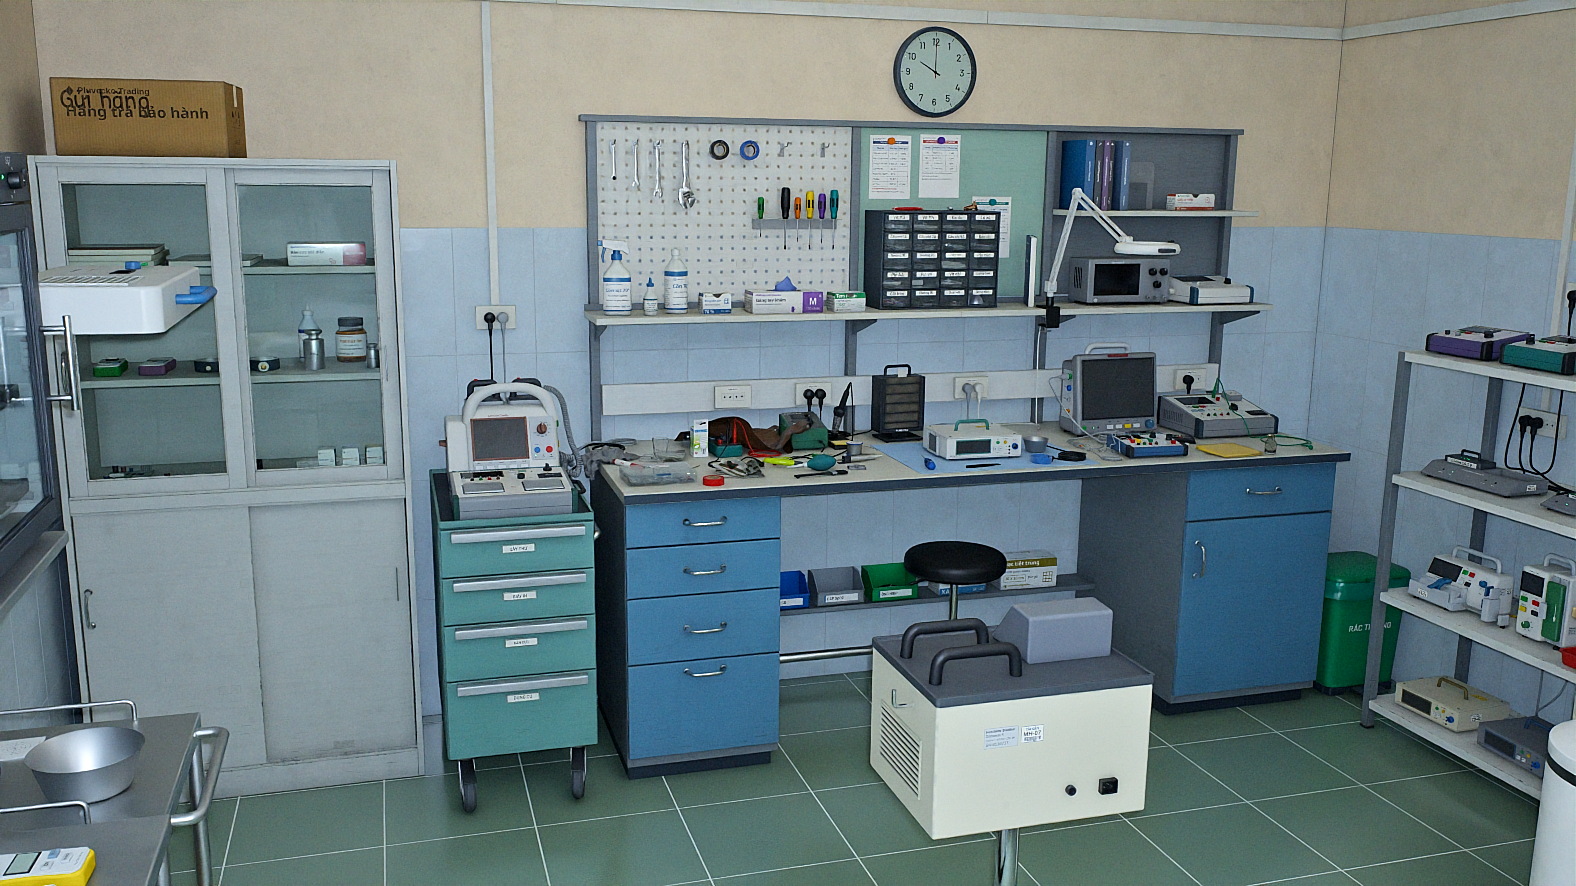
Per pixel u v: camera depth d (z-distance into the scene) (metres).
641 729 3.838
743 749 3.963
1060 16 4.517
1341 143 4.908
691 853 3.502
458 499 3.549
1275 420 4.566
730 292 4.356
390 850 3.502
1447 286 4.448
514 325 4.186
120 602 3.612
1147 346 4.887
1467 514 4.411
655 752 3.865
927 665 2.296
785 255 4.386
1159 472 4.120
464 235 4.115
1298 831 3.654
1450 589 4.104
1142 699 2.246
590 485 4.332
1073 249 4.707
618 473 3.899
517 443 3.966
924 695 2.177
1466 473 4.030
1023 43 4.522
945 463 4.071
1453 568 4.127
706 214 4.284
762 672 3.914
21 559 1.981
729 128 4.251
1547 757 2.620
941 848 3.541
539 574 3.623
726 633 3.857
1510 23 4.153
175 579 3.641
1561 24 3.975
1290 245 4.980
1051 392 4.720
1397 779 3.978
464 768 3.686
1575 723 2.670
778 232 4.364
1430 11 4.465
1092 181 4.466
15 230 1.955
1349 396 4.928
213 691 3.728
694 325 4.380
